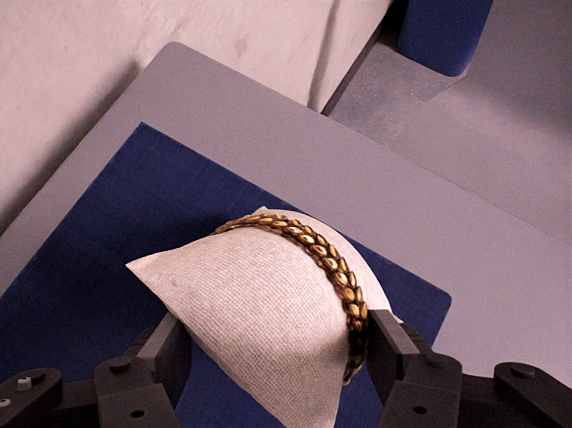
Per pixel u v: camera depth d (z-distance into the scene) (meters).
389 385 0.116
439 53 1.084
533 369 0.095
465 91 0.576
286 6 0.497
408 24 1.062
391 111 1.102
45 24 0.222
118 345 0.201
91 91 0.280
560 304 0.212
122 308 0.207
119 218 0.223
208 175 0.232
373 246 0.221
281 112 0.248
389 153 0.240
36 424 0.090
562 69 0.508
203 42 0.374
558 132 0.558
